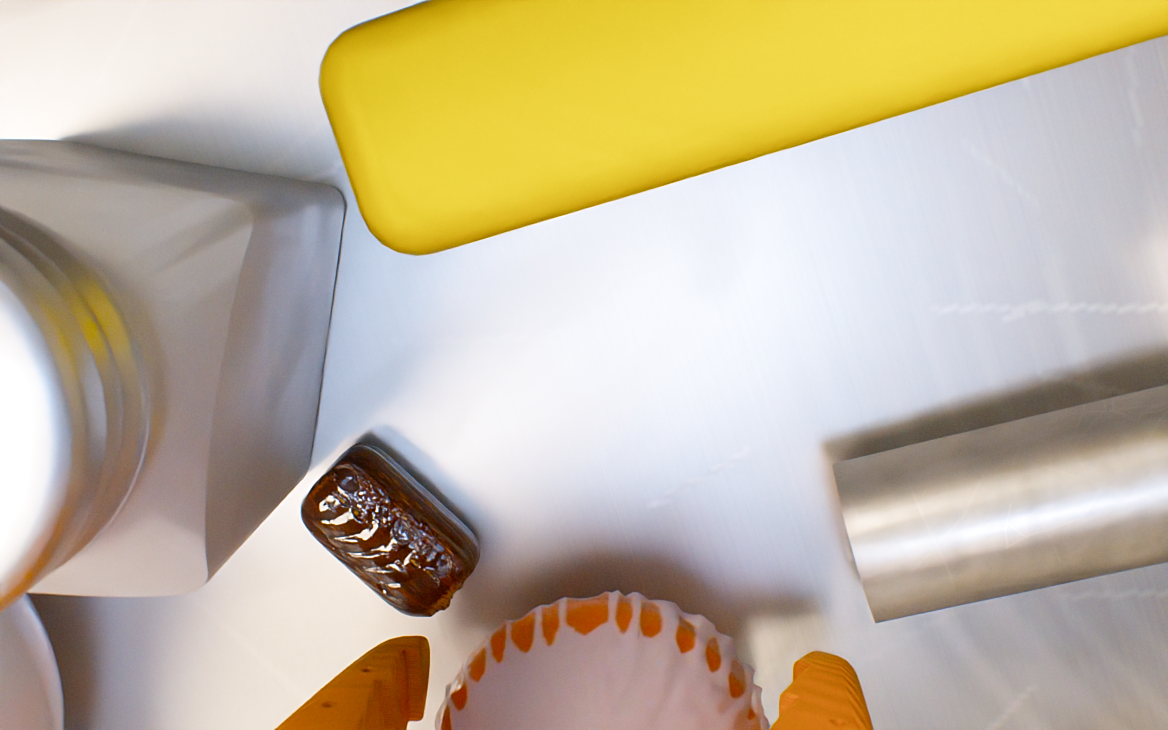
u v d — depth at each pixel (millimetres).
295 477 209
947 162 213
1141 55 210
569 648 190
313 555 224
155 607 226
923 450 204
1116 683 224
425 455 221
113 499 140
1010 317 216
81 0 212
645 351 218
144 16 212
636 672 187
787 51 154
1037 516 194
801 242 215
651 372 218
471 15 155
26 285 124
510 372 219
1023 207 213
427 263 217
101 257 147
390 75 156
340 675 195
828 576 223
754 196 214
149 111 215
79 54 214
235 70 213
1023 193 213
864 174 213
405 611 214
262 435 182
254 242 161
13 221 137
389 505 210
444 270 217
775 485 221
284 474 201
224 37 213
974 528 195
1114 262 214
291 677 227
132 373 139
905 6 153
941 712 225
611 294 217
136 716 229
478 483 222
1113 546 194
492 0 155
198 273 153
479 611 225
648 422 220
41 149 187
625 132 156
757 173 213
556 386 219
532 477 221
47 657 208
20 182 150
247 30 212
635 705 184
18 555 126
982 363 217
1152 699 224
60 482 125
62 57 214
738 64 154
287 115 214
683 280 216
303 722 183
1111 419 196
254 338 169
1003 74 156
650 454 220
